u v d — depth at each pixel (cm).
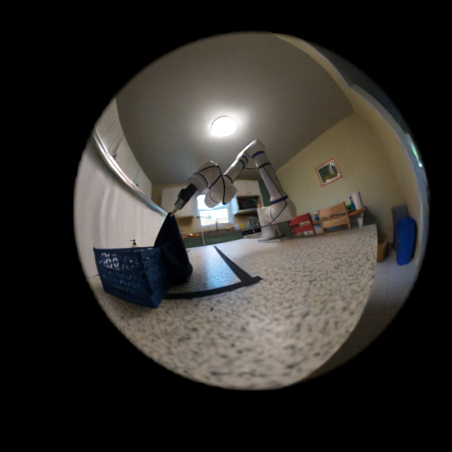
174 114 73.3
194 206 249.7
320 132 151.7
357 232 32.2
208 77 40.1
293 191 267.1
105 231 14.0
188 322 8.2
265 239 91.8
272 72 42.9
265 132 156.3
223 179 48.9
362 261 13.1
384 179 65.4
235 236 218.7
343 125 104.2
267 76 50.0
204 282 26.2
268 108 105.1
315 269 21.5
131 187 41.6
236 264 43.1
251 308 13.4
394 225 42.9
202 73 31.1
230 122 117.9
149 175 162.4
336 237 40.7
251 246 86.9
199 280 27.7
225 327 8.6
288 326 7.5
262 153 81.4
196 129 116.3
